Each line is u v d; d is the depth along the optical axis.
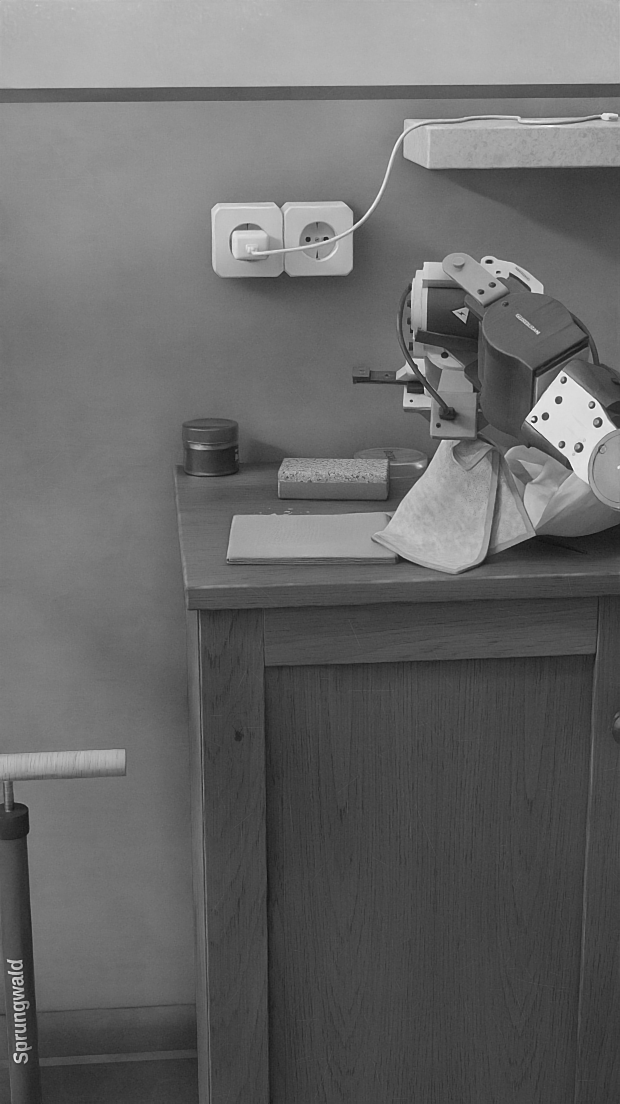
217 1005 1.615
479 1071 1.671
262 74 1.815
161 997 2.106
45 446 1.903
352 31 1.811
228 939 1.597
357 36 1.813
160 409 1.904
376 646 1.530
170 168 1.832
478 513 1.541
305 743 1.558
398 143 1.715
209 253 1.861
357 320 1.897
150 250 1.854
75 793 2.021
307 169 1.846
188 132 1.824
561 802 1.599
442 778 1.581
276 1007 1.630
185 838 2.050
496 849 1.606
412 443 1.941
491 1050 1.666
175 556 1.952
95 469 1.915
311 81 1.822
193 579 1.505
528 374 1.254
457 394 1.362
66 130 1.811
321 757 1.563
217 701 1.530
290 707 1.547
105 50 1.793
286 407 1.916
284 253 1.823
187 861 2.059
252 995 1.615
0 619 1.953
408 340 1.908
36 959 2.076
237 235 1.771
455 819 1.593
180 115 1.818
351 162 1.848
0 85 1.793
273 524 1.653
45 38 1.785
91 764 1.785
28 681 1.977
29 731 1.994
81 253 1.848
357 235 1.871
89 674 1.982
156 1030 2.100
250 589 1.492
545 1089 1.684
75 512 1.927
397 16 1.811
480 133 1.693
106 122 1.813
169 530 1.943
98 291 1.861
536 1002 1.656
